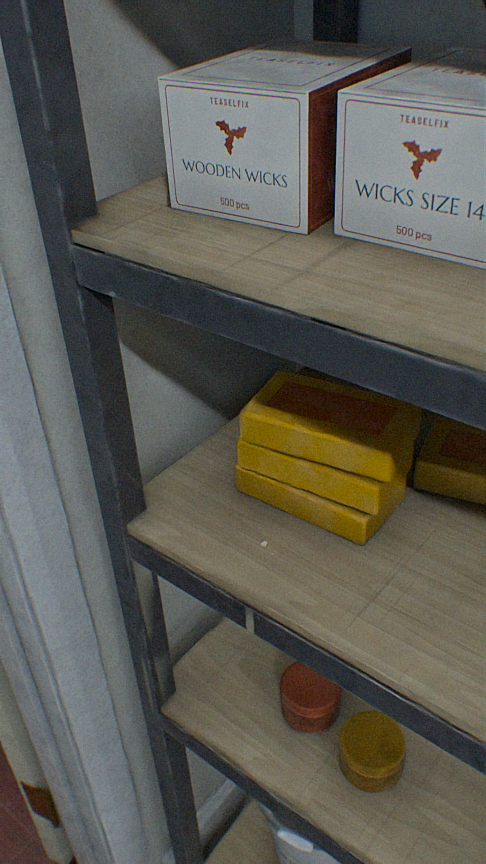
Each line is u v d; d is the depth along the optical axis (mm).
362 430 710
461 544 744
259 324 513
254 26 818
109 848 1191
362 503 722
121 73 702
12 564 812
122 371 702
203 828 1436
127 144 736
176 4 724
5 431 721
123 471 754
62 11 528
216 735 941
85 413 719
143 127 745
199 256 542
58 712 977
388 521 775
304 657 688
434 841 827
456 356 429
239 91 533
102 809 1119
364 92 497
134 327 833
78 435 823
